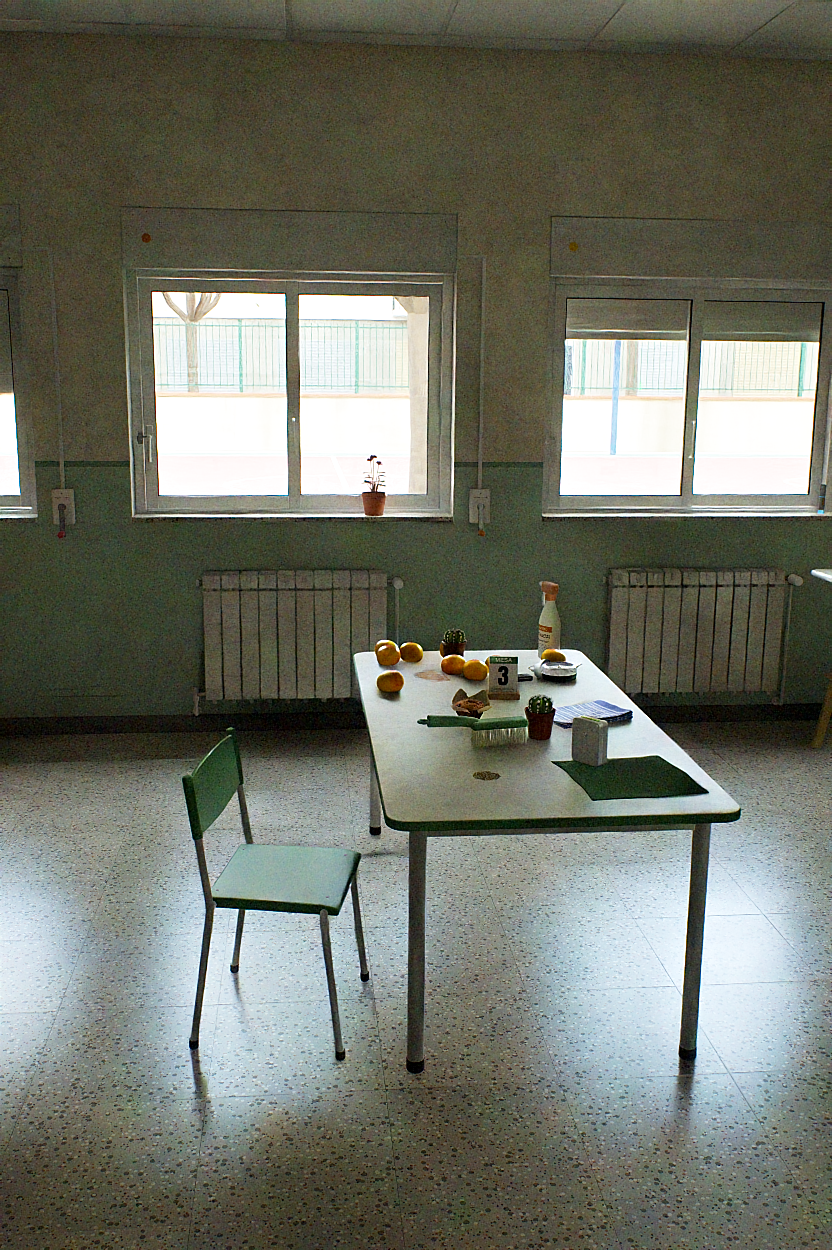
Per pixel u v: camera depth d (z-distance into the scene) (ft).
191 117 15.667
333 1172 7.793
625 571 17.206
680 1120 8.373
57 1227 7.268
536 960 10.658
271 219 16.044
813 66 16.279
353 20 14.677
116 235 15.888
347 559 17.115
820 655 18.123
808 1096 8.668
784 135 16.437
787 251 16.792
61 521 16.395
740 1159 7.960
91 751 16.461
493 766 9.473
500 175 16.193
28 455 16.686
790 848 13.265
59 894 11.924
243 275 16.448
